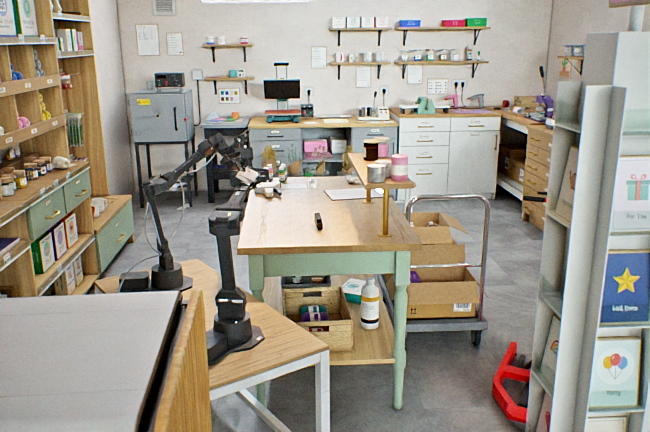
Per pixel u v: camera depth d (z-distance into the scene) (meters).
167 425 0.846
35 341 1.072
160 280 2.541
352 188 3.458
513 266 4.522
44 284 3.261
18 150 3.689
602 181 1.258
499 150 6.706
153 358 1.011
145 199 6.503
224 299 2.120
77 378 0.954
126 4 6.285
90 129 4.853
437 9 6.469
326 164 6.825
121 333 1.098
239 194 2.146
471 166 6.231
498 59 6.644
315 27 6.449
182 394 0.985
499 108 6.393
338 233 2.665
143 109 5.867
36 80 3.465
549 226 1.421
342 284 3.547
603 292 1.301
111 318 1.158
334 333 2.763
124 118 6.473
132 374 0.964
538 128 5.224
